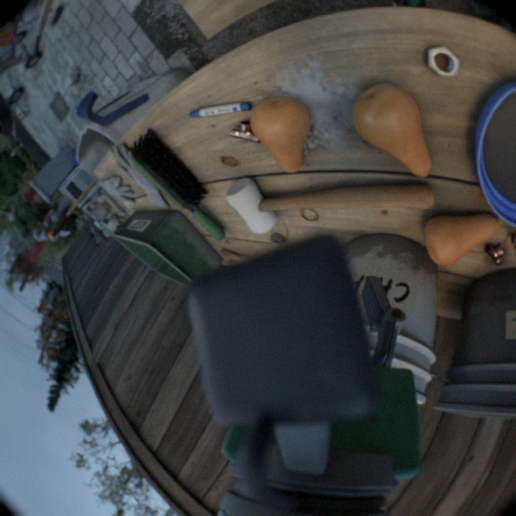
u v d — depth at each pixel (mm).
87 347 1147
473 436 221
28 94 1156
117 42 652
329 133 223
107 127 639
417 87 118
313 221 384
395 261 280
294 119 180
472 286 267
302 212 377
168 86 768
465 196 177
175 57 773
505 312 167
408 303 243
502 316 170
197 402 648
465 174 156
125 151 421
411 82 117
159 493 418
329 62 143
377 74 131
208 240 727
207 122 286
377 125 135
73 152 1006
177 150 376
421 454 281
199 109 260
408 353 211
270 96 211
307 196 304
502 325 164
